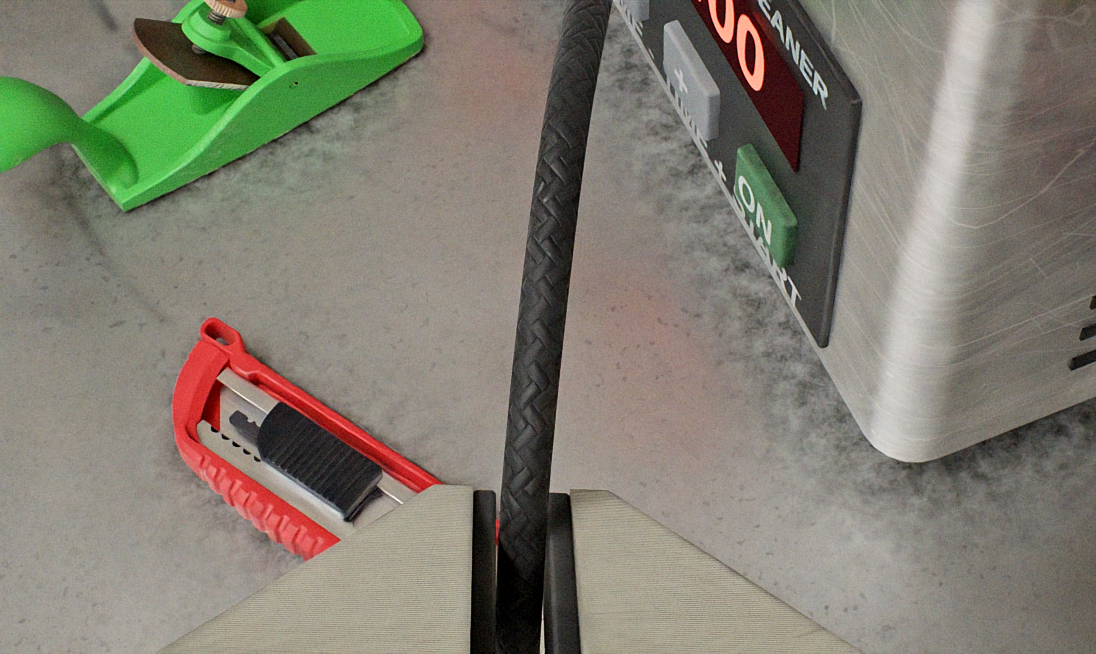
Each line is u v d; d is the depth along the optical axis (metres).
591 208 0.521
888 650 0.454
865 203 0.413
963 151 0.368
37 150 0.492
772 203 0.453
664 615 0.156
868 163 0.403
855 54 0.390
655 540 0.171
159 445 0.489
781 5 0.413
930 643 0.455
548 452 0.174
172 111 0.537
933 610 0.459
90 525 0.478
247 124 0.525
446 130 0.536
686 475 0.479
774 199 0.453
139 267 0.517
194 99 0.530
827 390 0.490
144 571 0.471
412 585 0.159
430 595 0.157
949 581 0.463
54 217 0.526
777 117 0.436
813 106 0.415
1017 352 0.434
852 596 0.462
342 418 0.479
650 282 0.509
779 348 0.497
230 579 0.470
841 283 0.443
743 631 0.153
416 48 0.547
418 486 0.475
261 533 0.476
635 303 0.505
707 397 0.490
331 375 0.498
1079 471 0.476
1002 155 0.368
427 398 0.493
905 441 0.454
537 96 0.541
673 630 0.153
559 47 0.186
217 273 0.515
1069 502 0.472
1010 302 0.415
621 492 0.478
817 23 0.403
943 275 0.400
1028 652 0.453
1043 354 0.440
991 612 0.458
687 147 0.530
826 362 0.473
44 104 0.496
